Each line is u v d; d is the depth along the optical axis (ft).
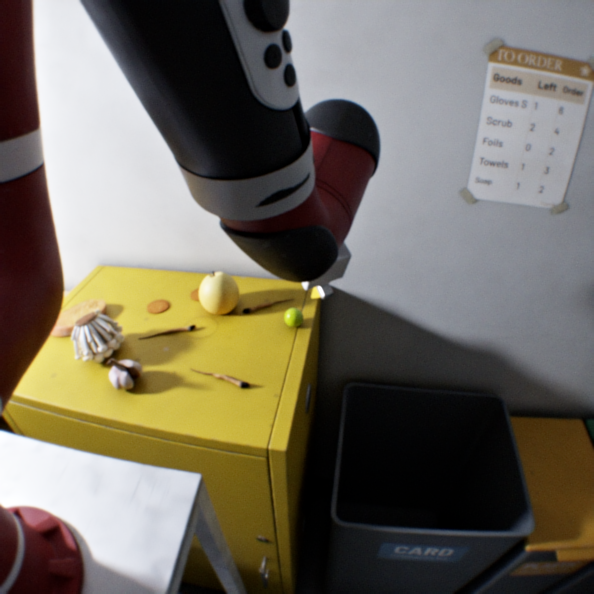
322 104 1.174
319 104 1.183
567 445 3.071
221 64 0.534
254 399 2.074
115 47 0.514
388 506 4.581
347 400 3.521
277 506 2.190
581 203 2.312
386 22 1.943
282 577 3.076
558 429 3.225
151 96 0.582
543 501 2.664
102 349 2.160
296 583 3.921
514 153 2.224
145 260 3.180
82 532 1.397
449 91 2.104
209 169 0.704
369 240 2.763
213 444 1.889
